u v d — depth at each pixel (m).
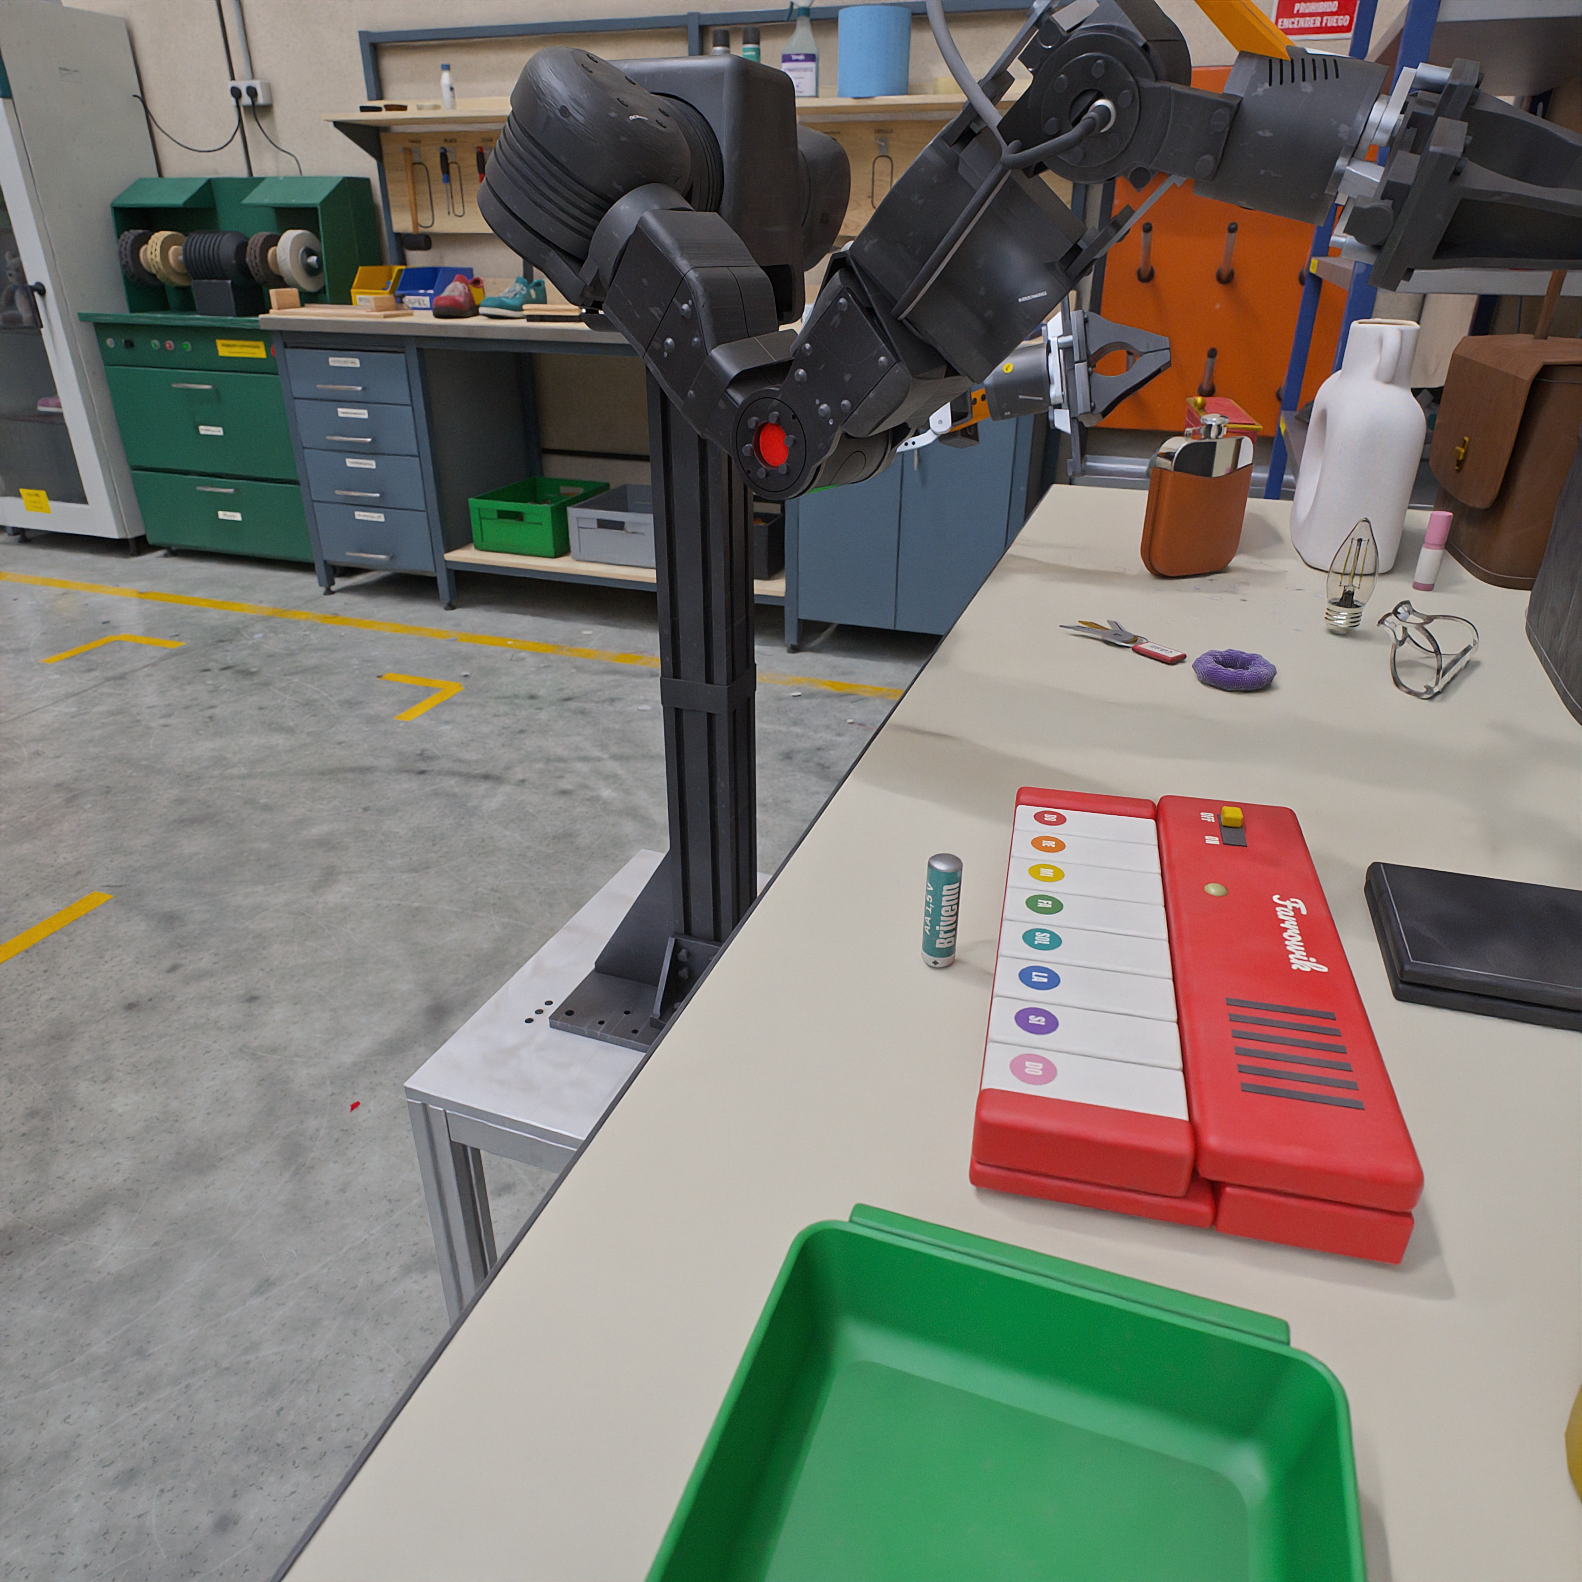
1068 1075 0.368
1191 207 3.013
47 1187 1.479
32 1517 1.101
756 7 3.265
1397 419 0.961
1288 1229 0.338
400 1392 1.221
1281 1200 0.335
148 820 2.394
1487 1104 0.404
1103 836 0.514
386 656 3.319
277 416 3.814
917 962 0.480
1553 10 1.315
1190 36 2.954
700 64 0.706
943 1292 0.303
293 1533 1.088
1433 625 0.898
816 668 3.247
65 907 2.086
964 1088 0.410
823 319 0.542
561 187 0.618
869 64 2.984
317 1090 1.647
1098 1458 0.282
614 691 3.077
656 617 3.667
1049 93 0.443
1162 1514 0.270
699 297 0.595
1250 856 0.484
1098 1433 0.288
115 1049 1.727
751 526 0.907
